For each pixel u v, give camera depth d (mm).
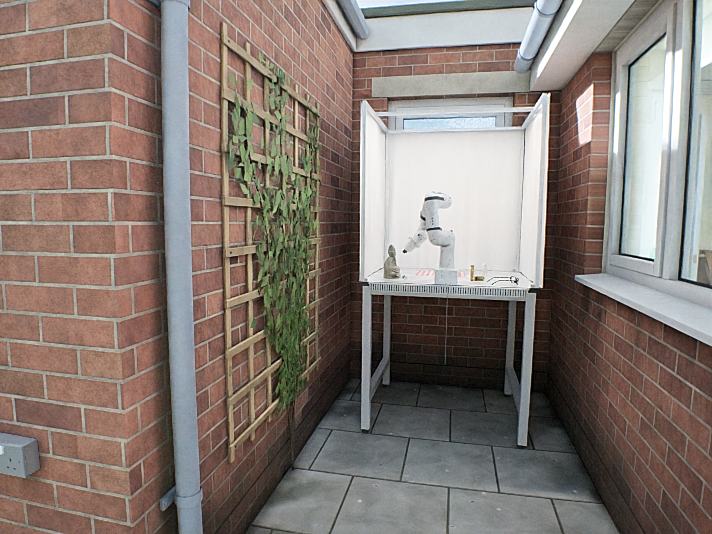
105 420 1079
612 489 1831
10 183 1071
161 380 1204
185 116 1133
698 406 1217
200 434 1403
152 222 1149
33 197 1060
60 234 1053
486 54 3082
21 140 1052
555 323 3016
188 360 1190
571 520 1803
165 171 1132
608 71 2272
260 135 1772
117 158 1017
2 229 1090
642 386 1596
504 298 2345
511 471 2181
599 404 2056
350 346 3499
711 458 1137
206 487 1444
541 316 3180
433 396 3146
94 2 975
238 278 1631
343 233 3167
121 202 1036
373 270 2937
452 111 2623
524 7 2975
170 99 1108
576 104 2616
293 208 2098
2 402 1147
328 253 2802
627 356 1750
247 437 1684
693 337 1262
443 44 3107
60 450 1121
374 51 3239
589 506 1893
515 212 3061
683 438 1288
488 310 3254
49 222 1057
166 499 1213
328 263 2810
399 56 3206
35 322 1096
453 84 3144
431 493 2002
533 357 3219
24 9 1016
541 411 2891
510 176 3045
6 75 1044
